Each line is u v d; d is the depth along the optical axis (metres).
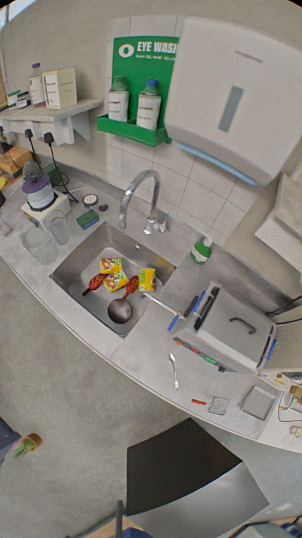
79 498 0.687
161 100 0.370
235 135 0.276
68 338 1.395
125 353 0.598
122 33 0.194
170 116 0.315
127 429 1.128
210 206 0.611
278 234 0.362
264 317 0.468
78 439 1.023
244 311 0.468
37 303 1.477
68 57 0.303
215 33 0.103
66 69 0.284
